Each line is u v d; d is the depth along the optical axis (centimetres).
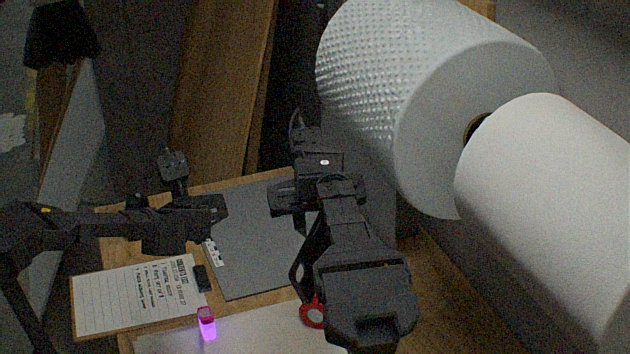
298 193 92.6
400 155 94.7
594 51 99.6
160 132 307.3
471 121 96.0
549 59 111.1
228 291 153.3
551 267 69.9
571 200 69.6
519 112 81.7
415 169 96.8
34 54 256.0
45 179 311.0
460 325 142.5
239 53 211.4
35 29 251.8
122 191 314.5
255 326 140.2
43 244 84.3
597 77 100.4
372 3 108.6
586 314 65.0
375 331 72.3
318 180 91.6
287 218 176.4
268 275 157.7
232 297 151.6
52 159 306.2
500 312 144.0
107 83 287.9
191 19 270.2
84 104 269.7
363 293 73.4
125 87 291.6
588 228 66.5
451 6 103.5
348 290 73.6
